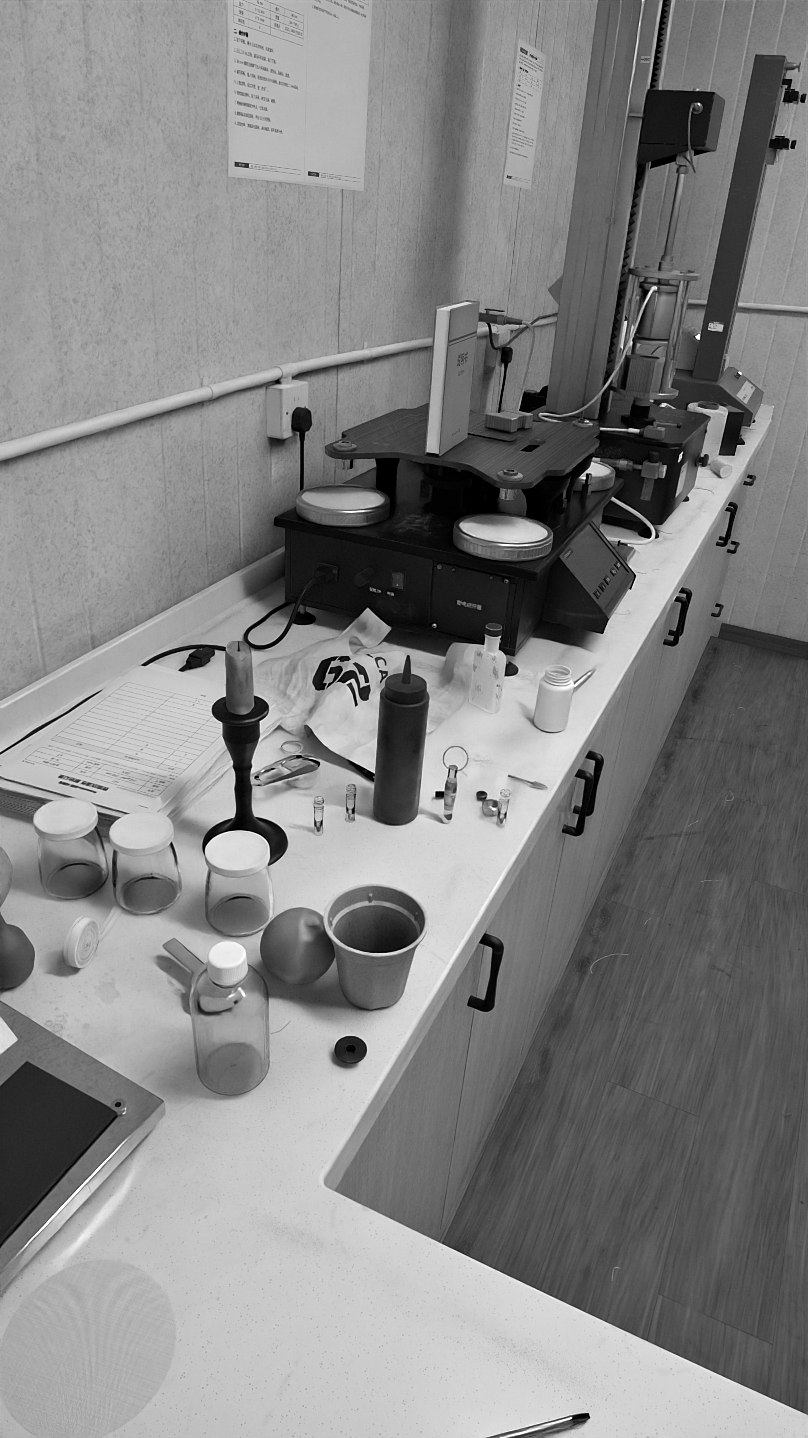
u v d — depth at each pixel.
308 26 1.346
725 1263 1.533
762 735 3.116
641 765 2.459
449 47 1.762
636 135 1.793
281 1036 0.795
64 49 0.977
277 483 1.636
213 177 1.257
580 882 1.900
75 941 0.823
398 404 1.998
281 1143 0.705
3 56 0.913
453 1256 0.636
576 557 1.496
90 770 1.046
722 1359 1.397
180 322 1.282
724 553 3.238
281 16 1.284
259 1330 0.585
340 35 1.425
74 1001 0.814
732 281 2.775
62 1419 0.531
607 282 1.943
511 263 2.383
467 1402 0.555
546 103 2.302
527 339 2.665
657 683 2.252
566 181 2.602
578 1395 0.561
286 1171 0.685
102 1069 0.718
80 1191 0.631
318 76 1.405
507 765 1.194
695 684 3.419
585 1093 1.824
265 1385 0.557
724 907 2.336
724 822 2.661
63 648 1.250
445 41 1.739
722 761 2.954
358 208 1.625
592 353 2.020
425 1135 1.131
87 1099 0.689
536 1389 0.563
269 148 1.347
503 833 1.067
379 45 1.536
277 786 1.123
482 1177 1.653
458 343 1.374
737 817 2.686
